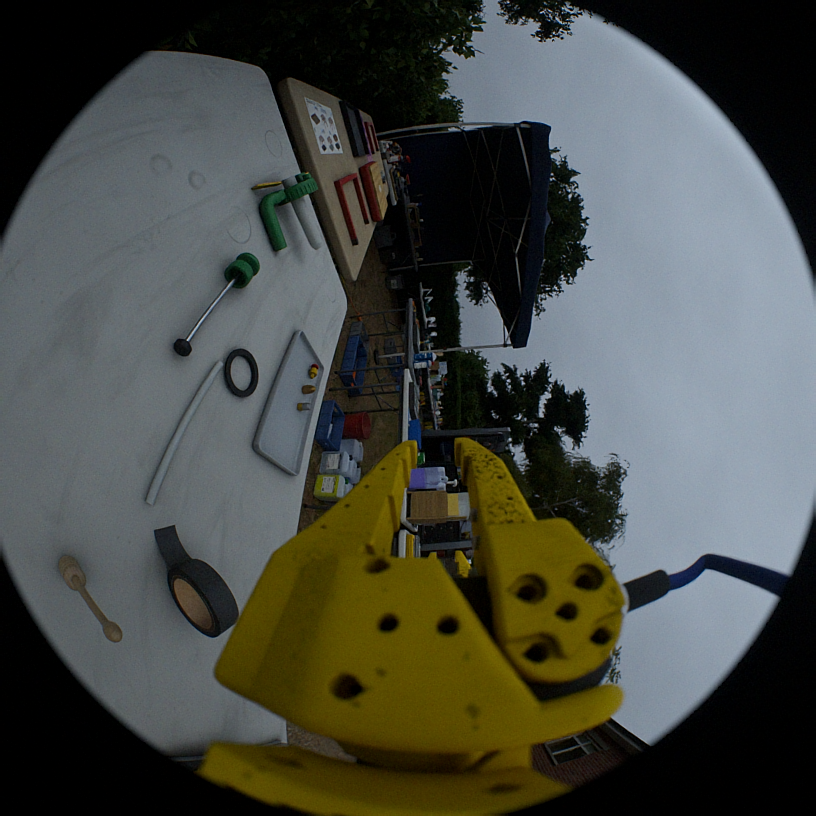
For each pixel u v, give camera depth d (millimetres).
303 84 360
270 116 289
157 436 183
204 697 103
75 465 91
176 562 157
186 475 213
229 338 297
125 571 108
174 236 187
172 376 207
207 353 259
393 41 363
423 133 3208
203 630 136
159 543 155
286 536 373
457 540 3686
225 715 106
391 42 339
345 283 2845
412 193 4290
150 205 142
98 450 116
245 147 258
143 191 126
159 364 190
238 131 228
